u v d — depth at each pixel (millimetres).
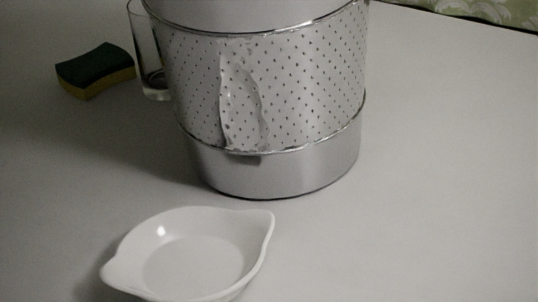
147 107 1573
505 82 1544
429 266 1274
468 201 1356
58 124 1560
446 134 1464
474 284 1245
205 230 1342
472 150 1433
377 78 1578
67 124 1558
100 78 1605
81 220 1393
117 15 1782
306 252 1311
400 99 1534
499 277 1250
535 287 1233
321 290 1260
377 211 1357
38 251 1354
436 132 1469
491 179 1384
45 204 1424
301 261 1300
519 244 1289
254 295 1263
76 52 1705
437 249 1295
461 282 1250
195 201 1402
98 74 1601
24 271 1328
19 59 1705
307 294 1257
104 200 1419
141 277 1293
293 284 1271
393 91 1550
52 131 1548
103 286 1296
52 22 1784
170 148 1493
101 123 1552
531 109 1490
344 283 1265
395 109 1517
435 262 1279
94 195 1429
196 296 1262
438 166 1413
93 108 1583
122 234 1365
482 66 1579
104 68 1608
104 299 1279
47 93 1624
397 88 1555
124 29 1746
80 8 1811
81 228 1381
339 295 1251
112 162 1480
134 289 1239
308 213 1365
